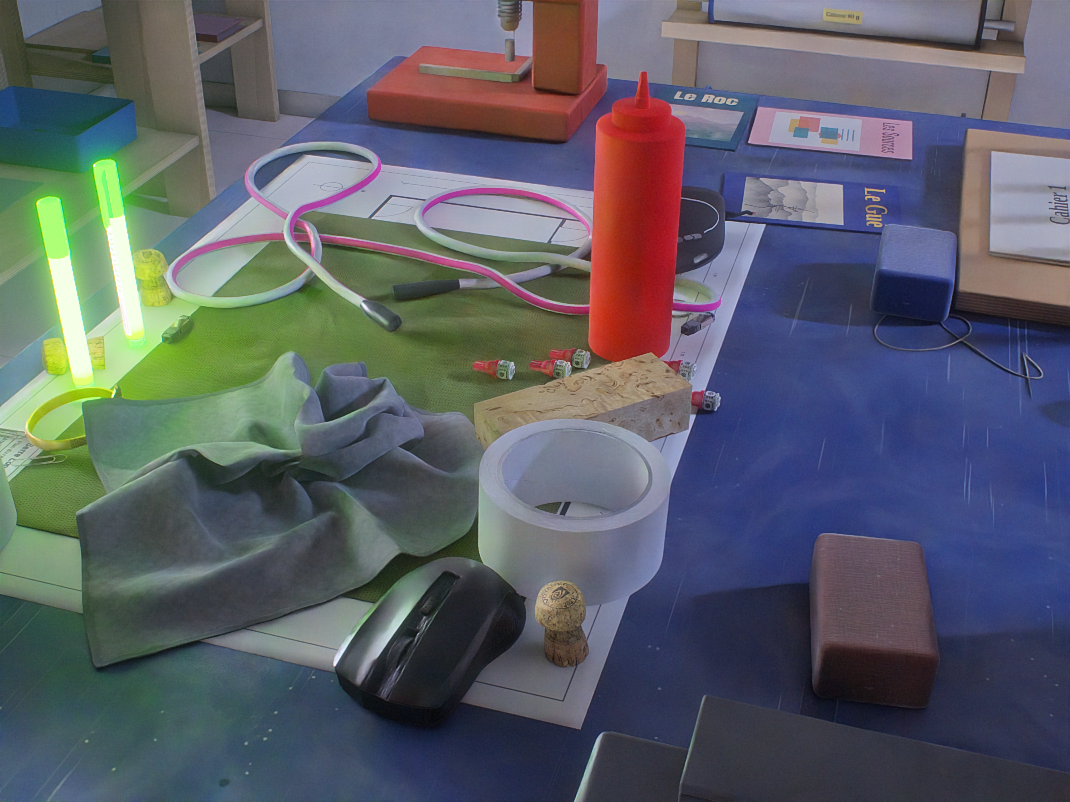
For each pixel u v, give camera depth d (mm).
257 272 978
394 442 749
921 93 3250
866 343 900
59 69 3217
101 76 3190
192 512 708
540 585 663
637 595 676
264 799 561
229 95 3825
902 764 342
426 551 700
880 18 3023
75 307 803
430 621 611
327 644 643
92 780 569
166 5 2912
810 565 698
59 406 822
